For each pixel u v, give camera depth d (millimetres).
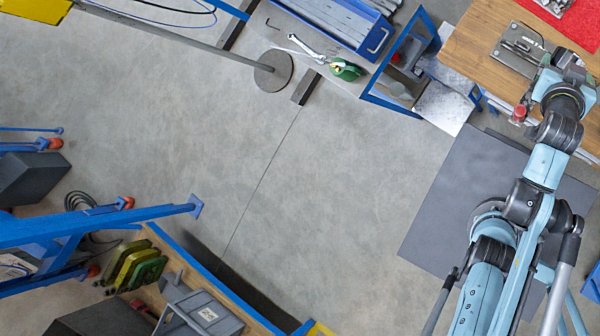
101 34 1472
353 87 823
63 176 1428
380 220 1417
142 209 1253
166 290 1173
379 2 817
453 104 1223
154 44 1467
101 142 1438
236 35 1453
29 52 1467
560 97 304
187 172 1429
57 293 1393
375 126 1440
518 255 253
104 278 1054
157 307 1169
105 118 1445
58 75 1460
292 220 1417
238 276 1401
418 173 1429
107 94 1453
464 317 275
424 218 621
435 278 1404
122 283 1058
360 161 1432
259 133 1439
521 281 227
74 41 1471
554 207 261
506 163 627
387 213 1419
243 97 1449
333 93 1448
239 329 1128
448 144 1435
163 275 1132
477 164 627
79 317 1036
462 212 622
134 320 1133
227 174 1428
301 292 1399
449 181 625
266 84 1438
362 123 1441
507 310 209
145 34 1471
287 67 1441
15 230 891
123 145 1437
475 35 545
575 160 1431
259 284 1400
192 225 1414
